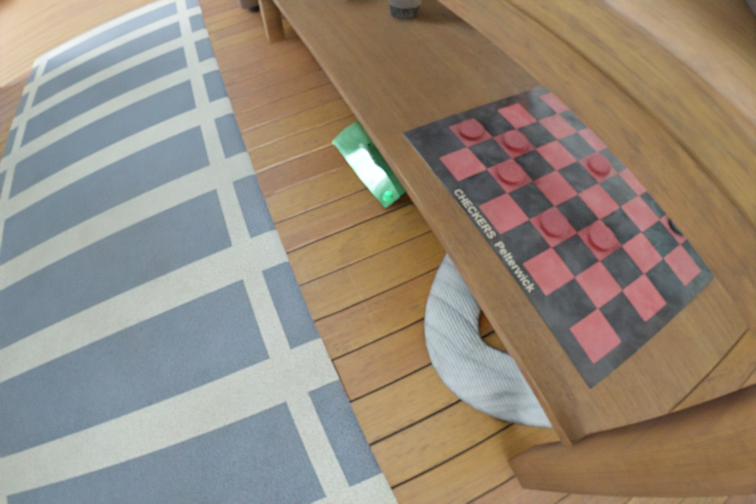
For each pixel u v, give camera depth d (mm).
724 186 71
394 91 529
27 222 603
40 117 778
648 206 420
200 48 861
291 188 623
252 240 568
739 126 62
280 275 538
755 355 447
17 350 472
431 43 596
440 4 675
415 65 562
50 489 371
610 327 346
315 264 552
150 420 433
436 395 457
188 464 407
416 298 523
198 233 577
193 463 408
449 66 561
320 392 456
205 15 974
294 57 820
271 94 751
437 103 515
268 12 792
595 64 95
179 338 491
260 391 457
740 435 110
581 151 465
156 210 603
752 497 338
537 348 343
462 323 487
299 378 465
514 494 391
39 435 408
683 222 125
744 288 105
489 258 392
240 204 603
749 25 81
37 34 1106
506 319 358
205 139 684
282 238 575
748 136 61
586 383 321
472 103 515
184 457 411
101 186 637
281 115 716
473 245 400
